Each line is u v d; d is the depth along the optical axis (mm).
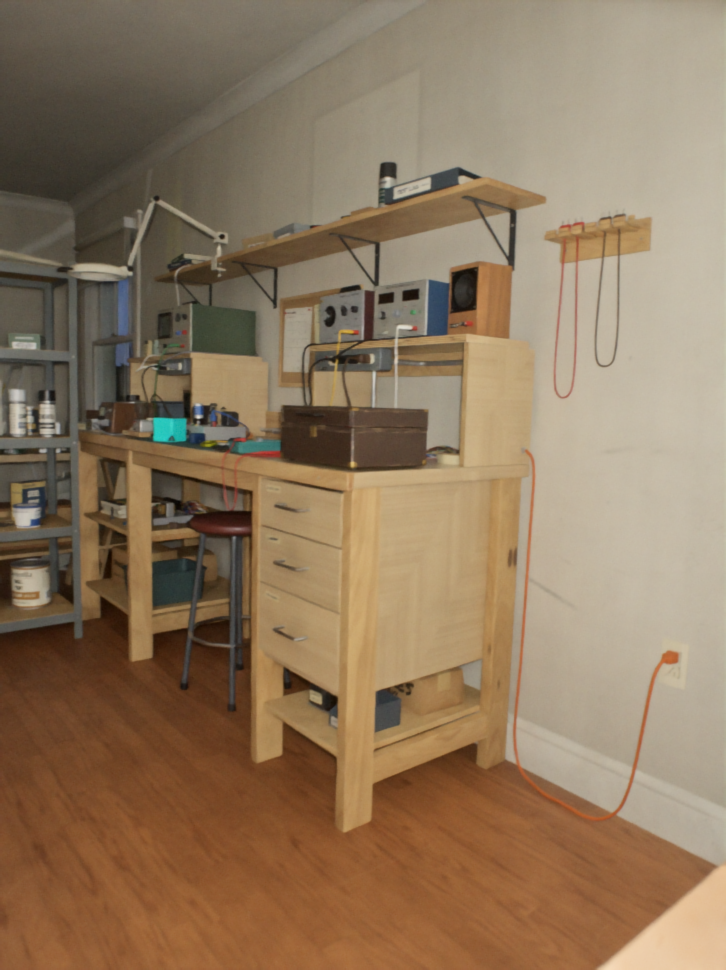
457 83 2160
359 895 1508
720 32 1536
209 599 3078
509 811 1846
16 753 2058
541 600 2016
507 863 1629
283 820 1779
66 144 3825
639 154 1710
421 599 1868
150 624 2851
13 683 2561
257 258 2815
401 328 1925
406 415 1732
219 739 2200
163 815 1780
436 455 2061
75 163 4146
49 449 3267
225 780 1960
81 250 4893
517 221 2013
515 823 1791
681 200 1635
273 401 3085
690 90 1600
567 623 1950
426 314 1920
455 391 2238
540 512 2004
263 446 2082
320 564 1751
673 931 373
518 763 2021
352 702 1704
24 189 4689
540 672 2031
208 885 1523
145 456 2622
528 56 1948
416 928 1413
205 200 3496
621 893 1527
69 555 4337
